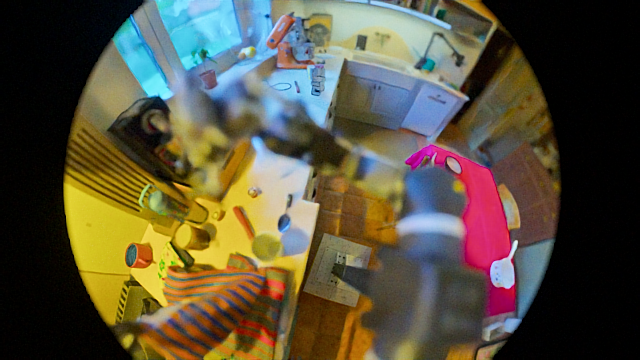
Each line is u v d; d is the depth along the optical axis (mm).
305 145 233
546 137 694
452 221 138
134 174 268
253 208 479
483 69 1793
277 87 898
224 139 156
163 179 427
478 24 652
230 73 833
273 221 460
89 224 183
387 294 149
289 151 225
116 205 219
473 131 1879
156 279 326
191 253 391
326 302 1018
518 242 954
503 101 1151
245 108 130
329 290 697
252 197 489
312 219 465
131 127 187
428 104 1503
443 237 135
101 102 172
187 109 90
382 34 1280
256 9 762
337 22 1334
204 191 179
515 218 532
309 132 191
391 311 124
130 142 219
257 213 471
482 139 1684
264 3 717
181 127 91
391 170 220
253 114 150
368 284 261
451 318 75
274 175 544
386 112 1846
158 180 357
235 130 157
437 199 164
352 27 1352
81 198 159
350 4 1092
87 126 116
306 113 194
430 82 1243
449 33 957
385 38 1344
